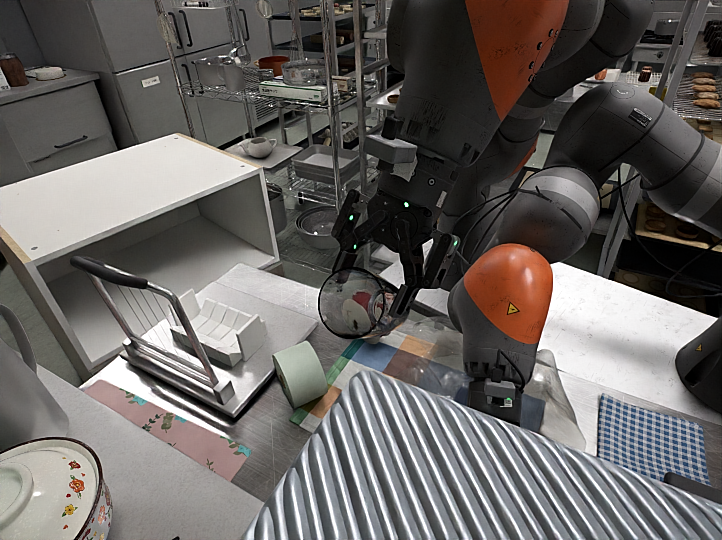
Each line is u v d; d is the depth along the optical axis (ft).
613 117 2.420
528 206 2.328
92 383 2.776
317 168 7.030
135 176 5.089
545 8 1.238
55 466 1.438
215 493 1.679
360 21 5.400
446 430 0.590
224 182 4.878
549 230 2.296
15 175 8.426
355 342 2.971
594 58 2.301
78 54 9.837
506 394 1.827
